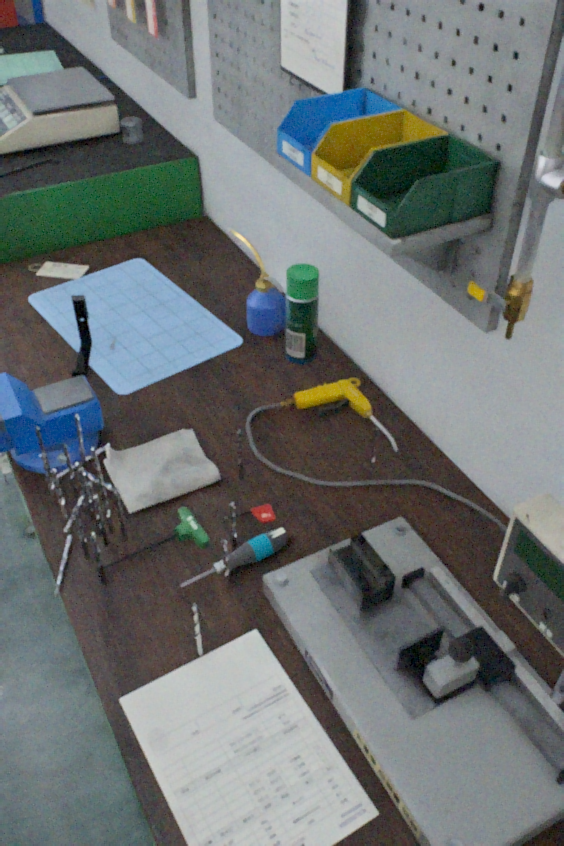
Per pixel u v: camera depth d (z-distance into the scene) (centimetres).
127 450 137.8
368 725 96.0
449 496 130.3
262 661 107.1
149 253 192.9
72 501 129.8
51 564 119.9
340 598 109.7
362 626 106.2
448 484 132.8
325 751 97.6
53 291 178.8
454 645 94.1
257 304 161.5
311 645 104.5
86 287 180.2
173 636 110.2
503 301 101.5
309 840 89.7
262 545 118.6
